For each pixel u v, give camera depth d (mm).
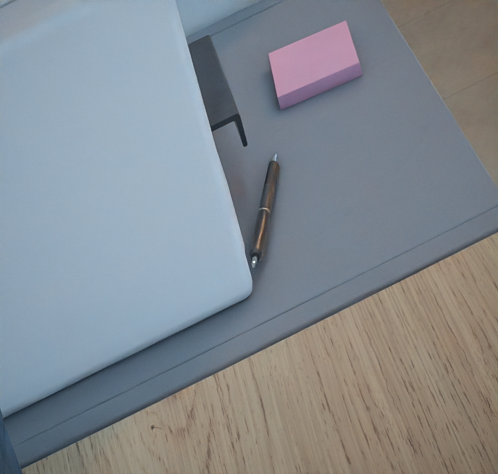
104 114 1017
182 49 1012
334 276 1075
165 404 996
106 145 1025
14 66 992
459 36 2900
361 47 1315
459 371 915
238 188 1212
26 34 989
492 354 916
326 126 1236
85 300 1063
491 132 2608
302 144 1228
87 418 1053
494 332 930
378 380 937
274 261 1116
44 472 988
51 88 1003
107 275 1059
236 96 1330
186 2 1490
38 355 1071
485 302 956
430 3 3043
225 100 1185
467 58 2826
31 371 1074
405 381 927
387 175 1148
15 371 1072
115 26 996
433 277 995
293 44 1340
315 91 1279
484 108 2674
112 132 1022
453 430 878
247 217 1175
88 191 1034
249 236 1154
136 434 983
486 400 887
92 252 1051
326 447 907
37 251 1042
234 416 961
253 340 1053
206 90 1209
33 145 1014
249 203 1189
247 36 1411
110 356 1082
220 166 1054
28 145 1014
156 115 1024
